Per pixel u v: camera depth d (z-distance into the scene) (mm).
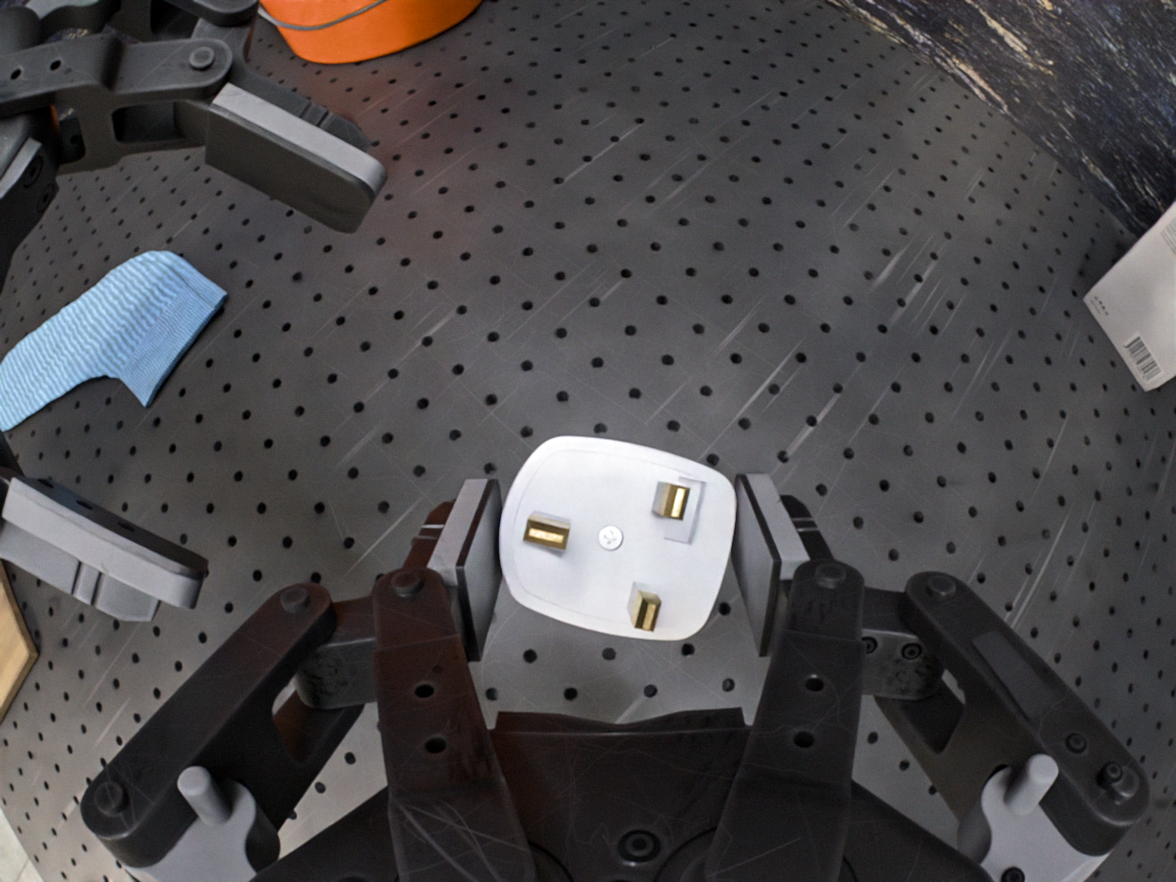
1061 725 57
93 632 276
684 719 72
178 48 77
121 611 77
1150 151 278
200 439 312
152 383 316
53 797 239
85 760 250
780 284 329
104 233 373
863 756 251
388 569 287
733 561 138
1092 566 271
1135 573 266
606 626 132
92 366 324
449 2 387
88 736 255
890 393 308
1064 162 363
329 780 254
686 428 305
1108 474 287
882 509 288
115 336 329
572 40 405
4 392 323
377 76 402
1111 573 268
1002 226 344
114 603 76
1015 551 277
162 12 85
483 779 56
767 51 399
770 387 315
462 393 314
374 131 380
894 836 50
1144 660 248
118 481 306
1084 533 277
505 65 397
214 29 84
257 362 326
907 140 368
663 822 57
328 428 311
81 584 73
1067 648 257
